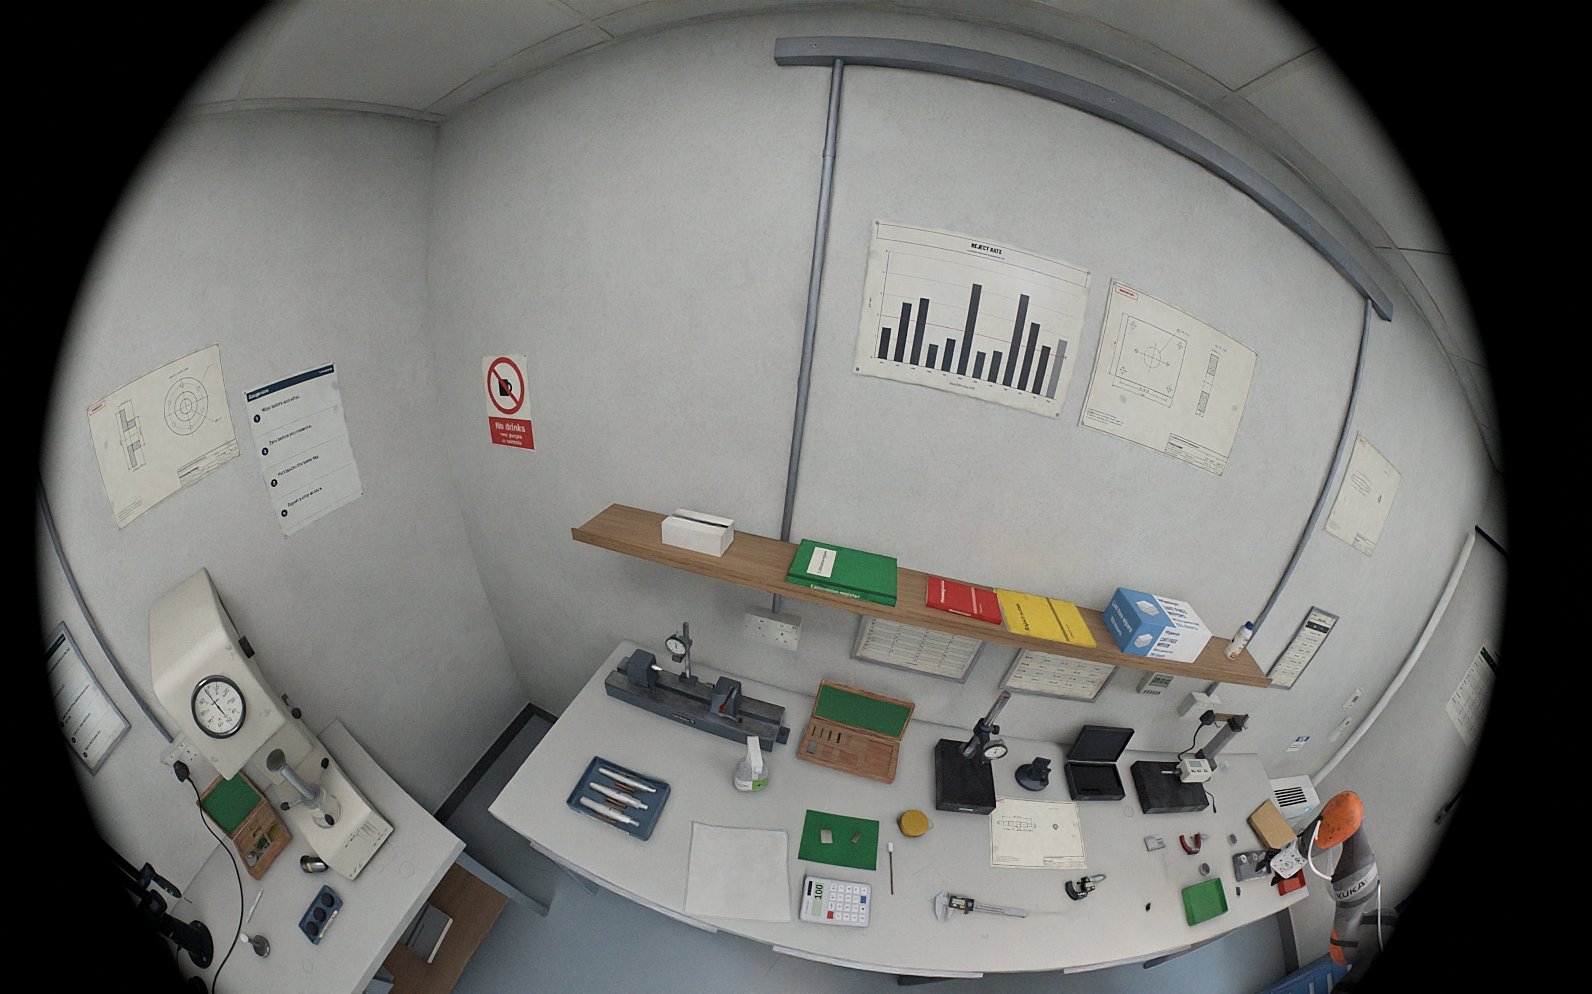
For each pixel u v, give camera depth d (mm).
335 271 575
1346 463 381
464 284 863
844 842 786
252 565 534
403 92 382
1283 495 513
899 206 578
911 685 1064
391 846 568
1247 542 598
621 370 873
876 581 780
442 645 1277
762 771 853
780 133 555
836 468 848
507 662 1663
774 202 628
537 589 1342
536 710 1858
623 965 948
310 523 711
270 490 570
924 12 338
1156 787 777
